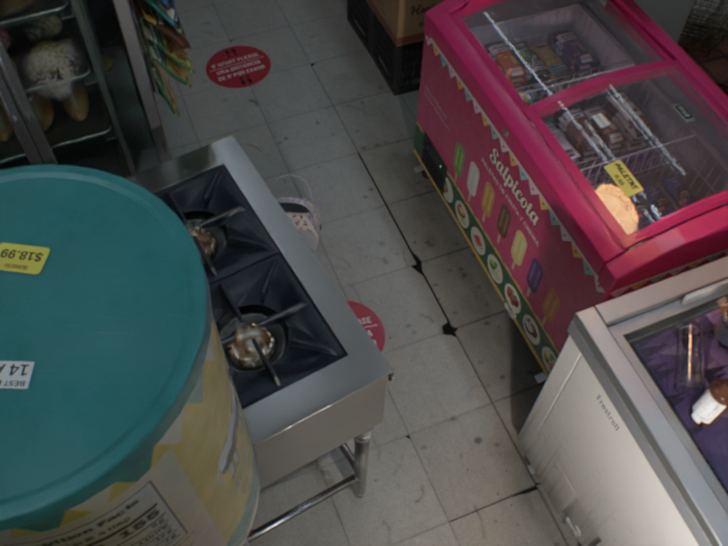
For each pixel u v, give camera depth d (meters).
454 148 2.542
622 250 1.830
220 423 0.321
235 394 0.367
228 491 0.361
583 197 1.927
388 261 2.767
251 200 1.805
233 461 0.358
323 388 1.522
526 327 2.425
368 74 3.364
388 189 2.969
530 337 2.418
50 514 0.238
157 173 1.851
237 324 1.680
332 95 3.279
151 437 0.250
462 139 2.453
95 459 0.242
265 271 1.692
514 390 2.472
